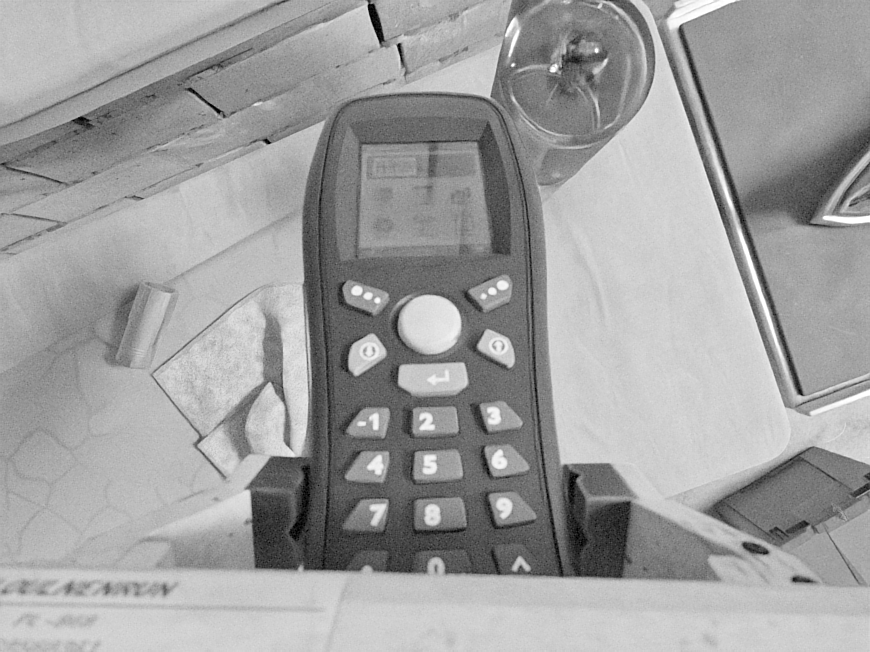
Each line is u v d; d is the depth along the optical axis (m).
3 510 0.422
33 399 0.411
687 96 0.394
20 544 0.425
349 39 0.600
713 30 0.380
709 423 0.396
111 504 0.419
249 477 0.089
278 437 0.367
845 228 0.393
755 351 0.389
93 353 0.405
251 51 0.552
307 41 0.571
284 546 0.087
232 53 0.543
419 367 0.097
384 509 0.083
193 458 0.412
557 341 0.393
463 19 0.660
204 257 0.394
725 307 0.386
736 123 0.387
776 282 0.400
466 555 0.080
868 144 0.382
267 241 0.391
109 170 0.683
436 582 0.051
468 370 0.099
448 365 0.097
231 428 0.399
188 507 0.077
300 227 0.389
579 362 0.394
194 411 0.402
